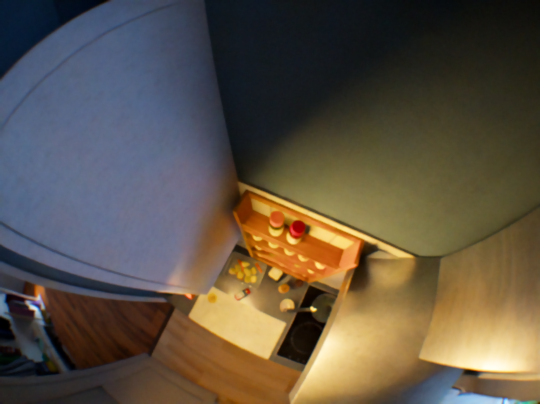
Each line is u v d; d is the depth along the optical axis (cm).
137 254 23.3
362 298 43.2
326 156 29.2
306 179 36.7
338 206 39.1
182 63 17.5
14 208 5.3
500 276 13.2
